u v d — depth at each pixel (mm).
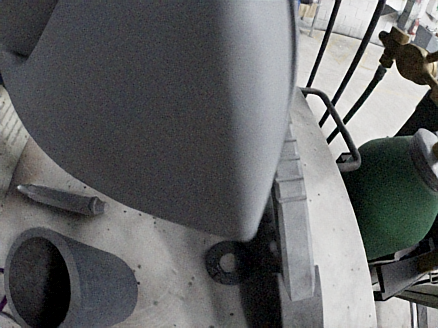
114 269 106
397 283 352
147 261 139
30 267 77
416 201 156
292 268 97
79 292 63
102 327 82
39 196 147
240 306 123
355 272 131
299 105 233
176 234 152
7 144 168
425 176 147
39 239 77
